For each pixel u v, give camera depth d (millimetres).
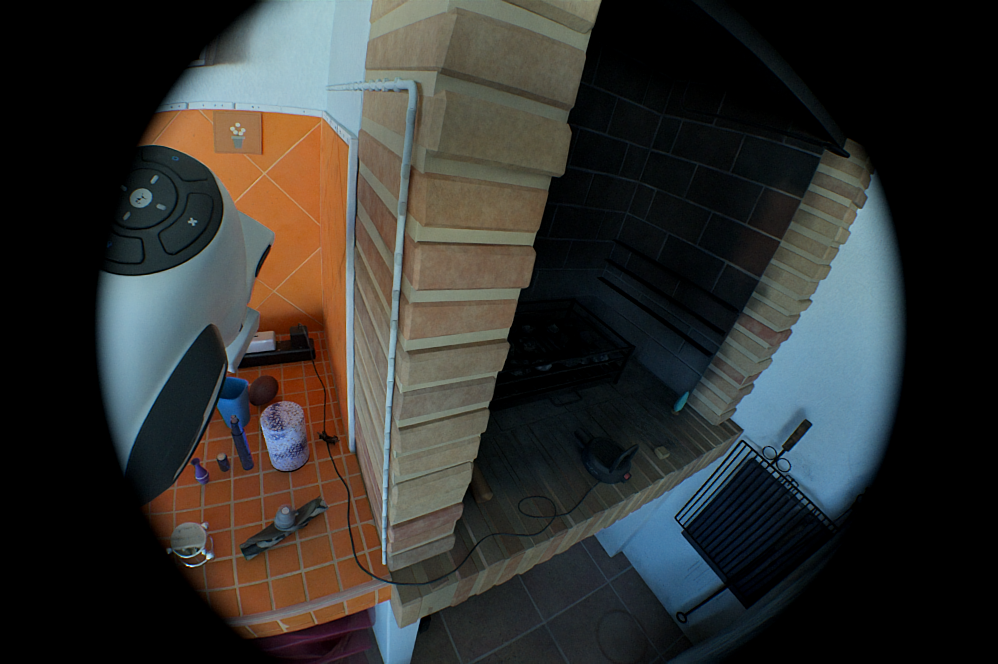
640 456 911
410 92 229
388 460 415
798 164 797
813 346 906
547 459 840
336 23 600
